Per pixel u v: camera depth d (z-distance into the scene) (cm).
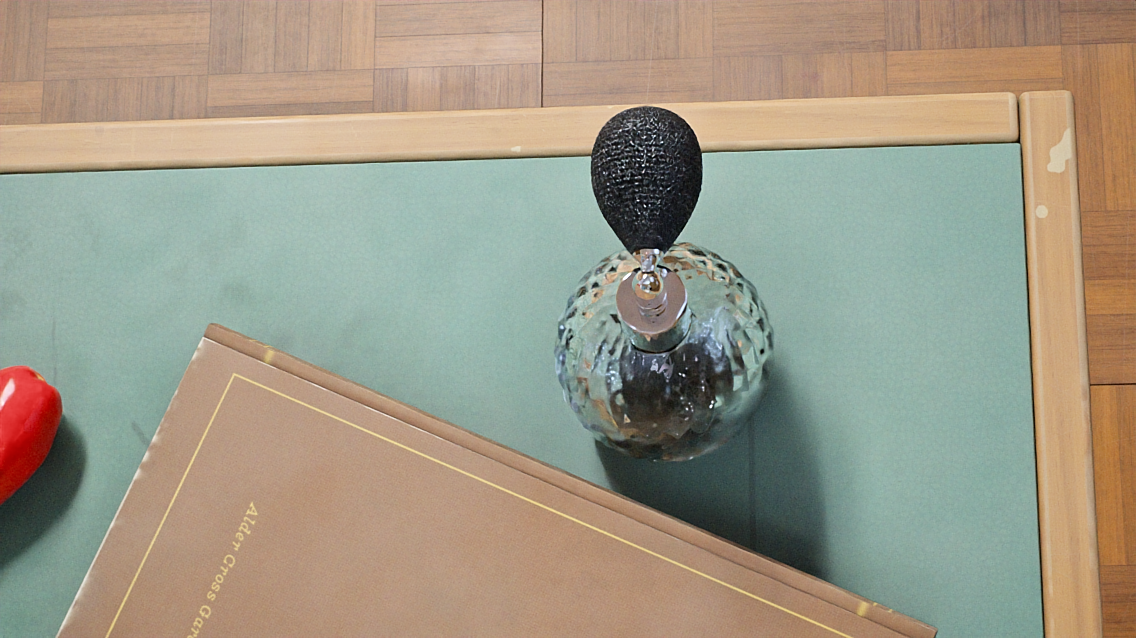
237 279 99.0
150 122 101.2
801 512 94.2
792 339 96.1
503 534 91.7
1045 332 95.1
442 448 92.8
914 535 93.6
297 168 100.0
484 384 96.8
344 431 93.3
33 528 97.1
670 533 91.1
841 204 97.3
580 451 95.7
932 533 93.5
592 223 98.1
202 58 184.9
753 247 97.2
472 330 97.5
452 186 99.1
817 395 95.4
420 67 183.0
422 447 92.9
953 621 92.6
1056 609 92.3
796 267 96.8
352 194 99.5
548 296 97.5
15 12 187.5
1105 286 173.4
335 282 98.6
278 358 94.4
